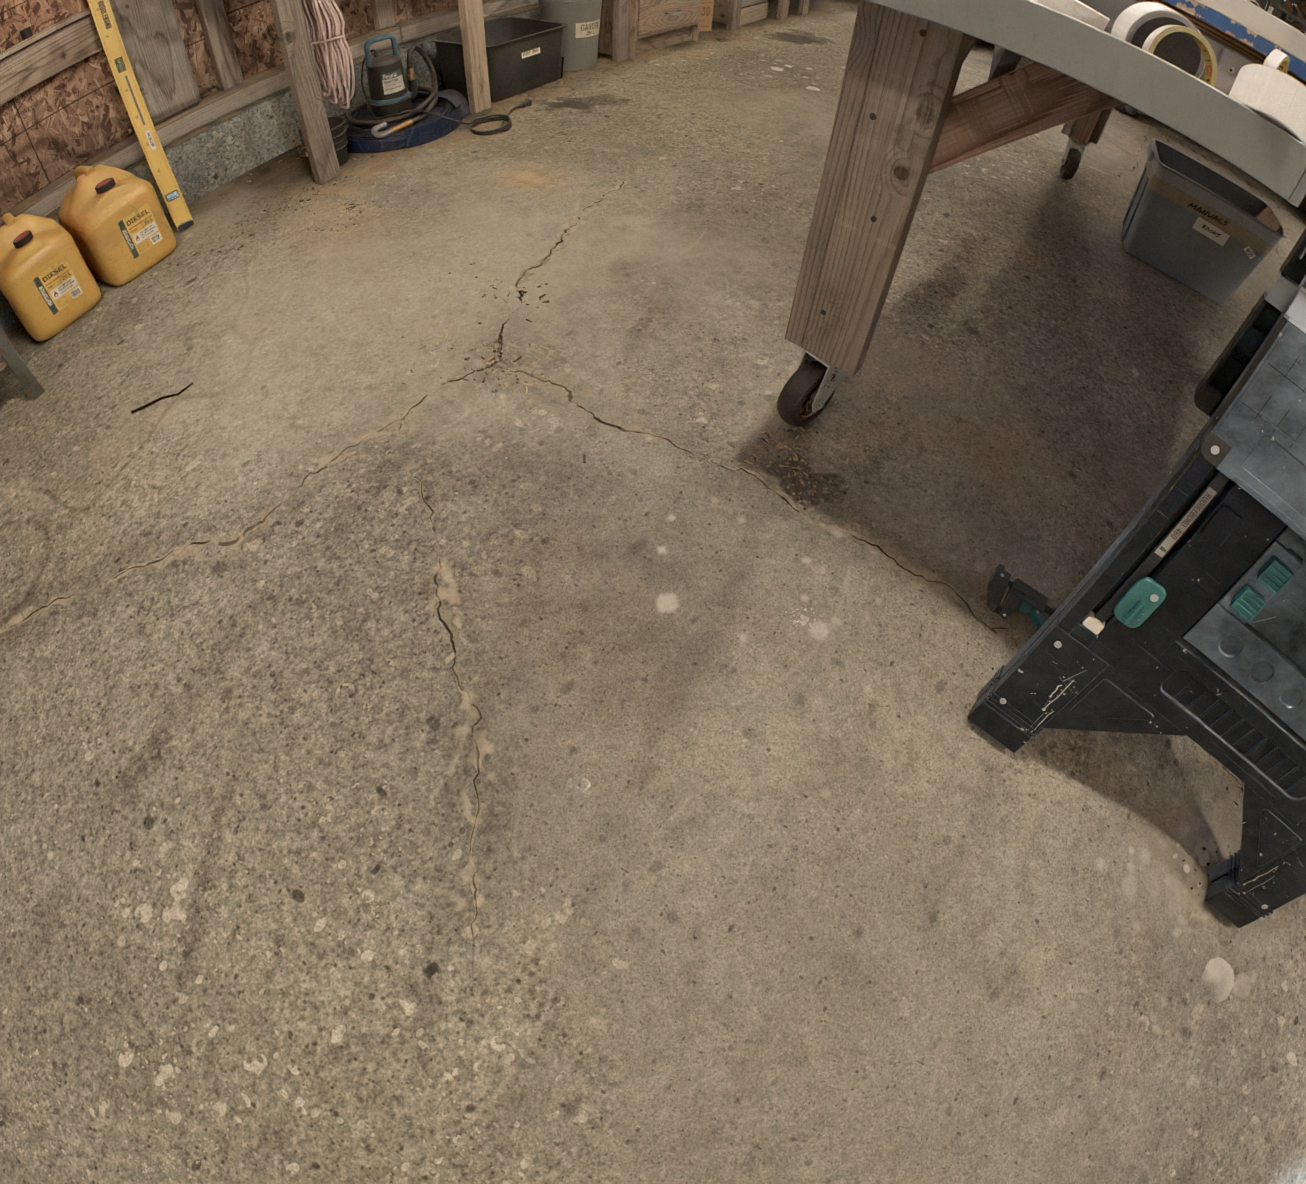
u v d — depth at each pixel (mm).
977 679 1060
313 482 1211
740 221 1773
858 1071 754
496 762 958
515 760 961
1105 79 410
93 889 798
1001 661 1079
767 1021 789
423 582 1108
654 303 1531
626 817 927
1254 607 626
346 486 1208
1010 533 1225
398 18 2125
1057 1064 745
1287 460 516
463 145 2025
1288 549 586
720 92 2406
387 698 999
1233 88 352
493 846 895
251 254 1654
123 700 961
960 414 1393
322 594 1086
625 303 1526
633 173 1914
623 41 2529
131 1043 692
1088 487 1309
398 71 1918
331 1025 750
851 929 854
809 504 1230
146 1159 607
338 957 799
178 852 846
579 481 1232
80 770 891
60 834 832
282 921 815
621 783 952
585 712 1005
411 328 1458
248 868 848
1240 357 623
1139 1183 632
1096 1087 721
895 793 957
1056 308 1682
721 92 2407
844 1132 711
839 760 982
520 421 1307
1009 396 1443
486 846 895
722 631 1086
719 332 1483
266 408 1315
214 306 1520
